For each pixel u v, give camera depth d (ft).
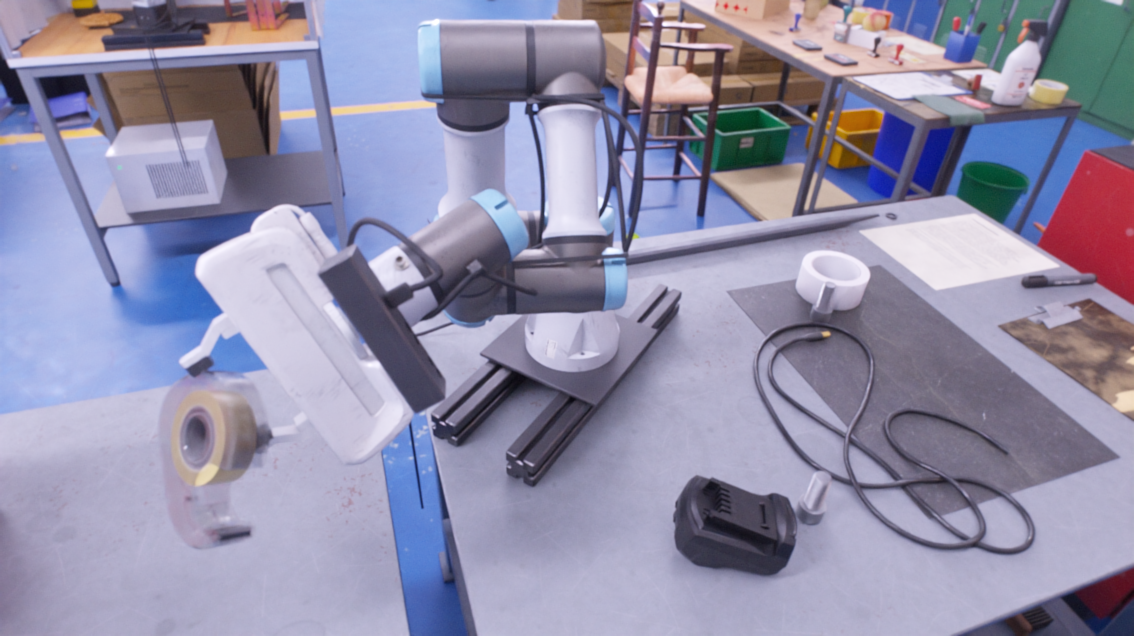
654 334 3.118
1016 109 6.902
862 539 2.435
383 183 10.453
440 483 4.491
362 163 11.014
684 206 10.183
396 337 1.517
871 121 12.233
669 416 2.909
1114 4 13.012
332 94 13.617
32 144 11.253
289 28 7.450
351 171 10.760
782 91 12.149
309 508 2.460
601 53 2.052
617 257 2.075
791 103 12.779
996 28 15.347
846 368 3.201
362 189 10.266
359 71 14.862
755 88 12.467
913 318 3.549
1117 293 4.271
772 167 11.230
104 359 6.963
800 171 11.144
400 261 1.730
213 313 7.660
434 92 2.055
